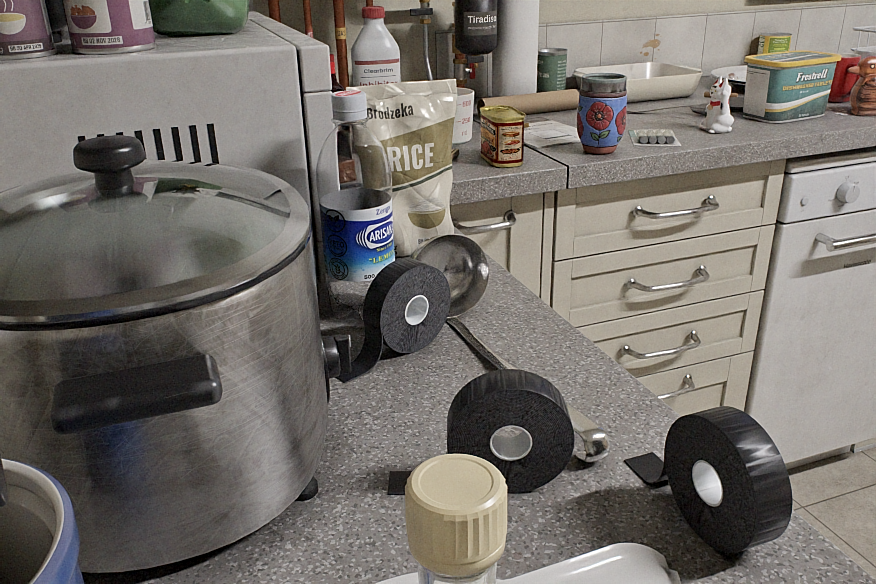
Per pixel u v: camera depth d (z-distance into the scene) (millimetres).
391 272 683
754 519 435
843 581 452
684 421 482
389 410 628
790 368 1703
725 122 1443
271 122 742
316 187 783
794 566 464
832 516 1817
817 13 2079
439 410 626
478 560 216
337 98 697
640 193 1406
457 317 774
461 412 503
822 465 1991
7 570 328
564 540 488
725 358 1637
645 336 1545
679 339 1580
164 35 828
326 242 747
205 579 465
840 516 1817
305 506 523
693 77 1749
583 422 560
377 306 675
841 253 1620
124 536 439
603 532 494
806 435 1814
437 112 884
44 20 687
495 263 905
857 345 1753
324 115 757
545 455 517
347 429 605
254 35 806
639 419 608
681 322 1553
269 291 440
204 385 384
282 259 447
